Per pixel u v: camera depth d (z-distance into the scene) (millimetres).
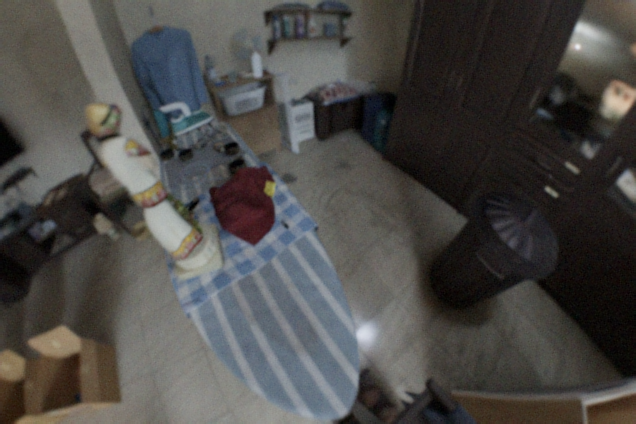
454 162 1480
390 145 2005
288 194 583
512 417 363
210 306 373
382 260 1408
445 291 1109
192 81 1364
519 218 698
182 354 967
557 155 790
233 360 307
